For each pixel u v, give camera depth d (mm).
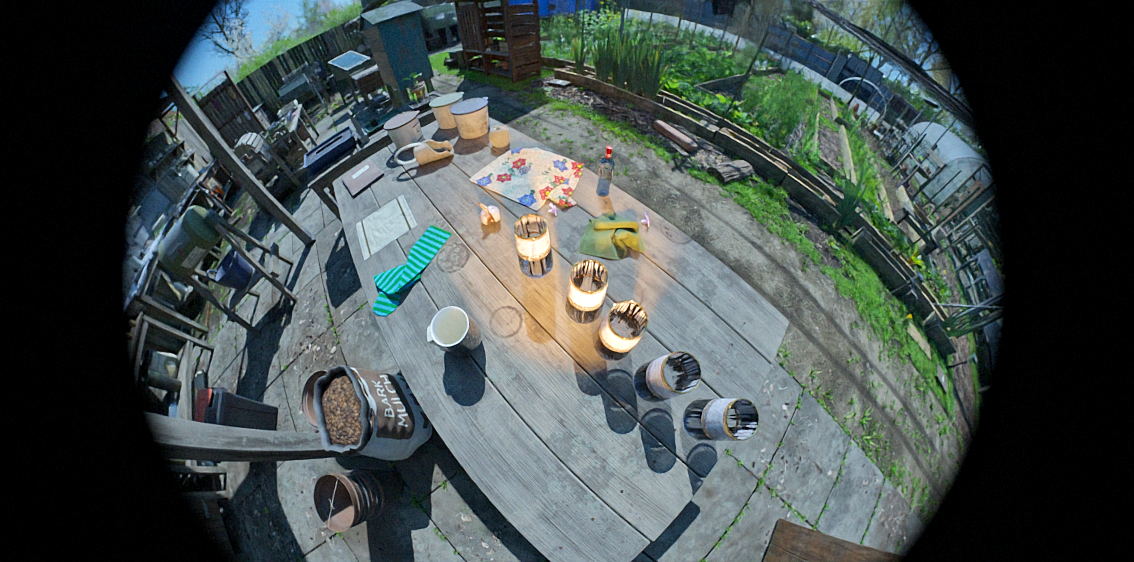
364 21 1225
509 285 550
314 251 1585
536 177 696
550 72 3483
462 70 3770
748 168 2001
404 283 527
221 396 563
